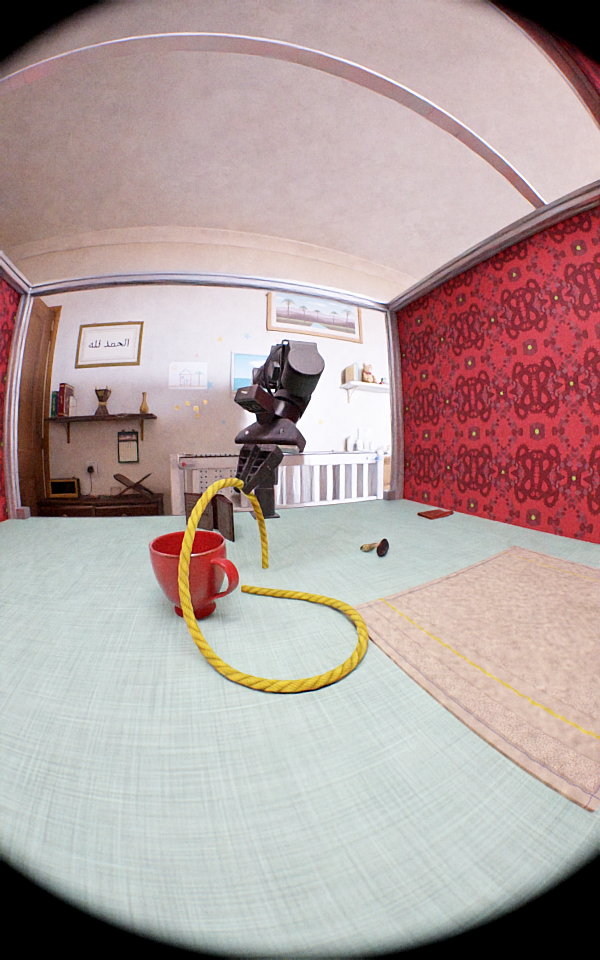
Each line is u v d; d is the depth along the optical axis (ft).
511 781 0.221
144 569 1.428
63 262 4.958
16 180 2.057
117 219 4.859
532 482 1.822
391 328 3.395
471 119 2.089
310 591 1.277
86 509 4.945
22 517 2.051
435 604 1.034
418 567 1.461
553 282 1.372
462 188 4.060
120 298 5.732
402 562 1.555
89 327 5.474
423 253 7.074
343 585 1.325
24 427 4.394
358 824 0.235
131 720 0.457
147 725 0.457
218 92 2.069
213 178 4.314
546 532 1.666
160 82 1.527
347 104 2.454
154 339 6.151
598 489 1.248
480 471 2.369
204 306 6.530
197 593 0.957
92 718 0.417
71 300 5.224
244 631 0.948
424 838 0.169
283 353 1.455
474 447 2.434
